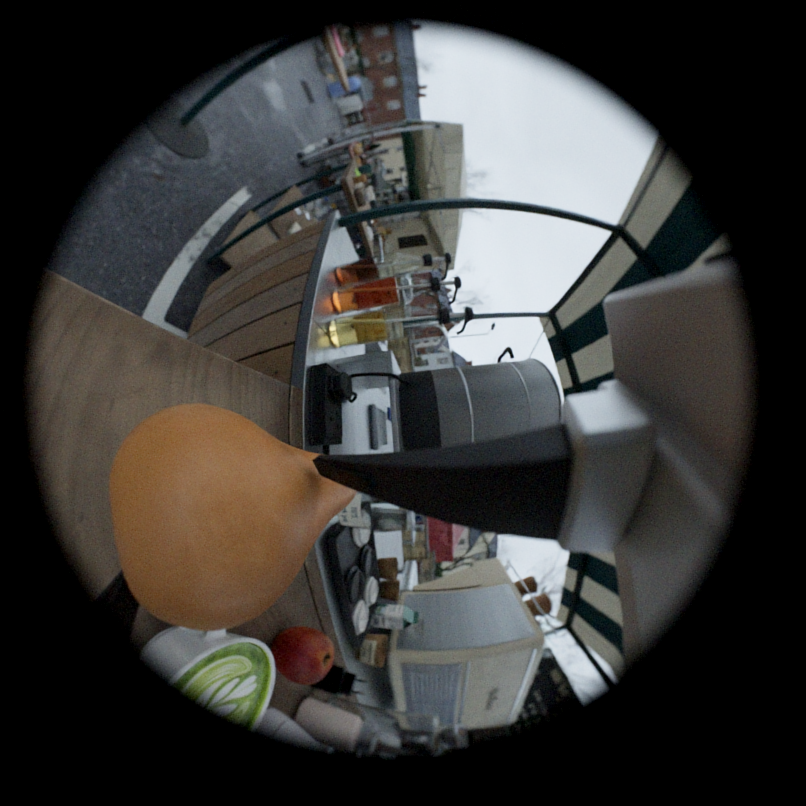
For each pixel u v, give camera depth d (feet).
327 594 0.628
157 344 0.233
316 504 0.175
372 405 2.100
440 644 0.705
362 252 2.863
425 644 0.727
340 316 1.507
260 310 1.230
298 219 2.605
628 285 1.245
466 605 1.125
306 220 2.898
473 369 1.326
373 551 1.276
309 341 1.005
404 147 11.209
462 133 3.238
